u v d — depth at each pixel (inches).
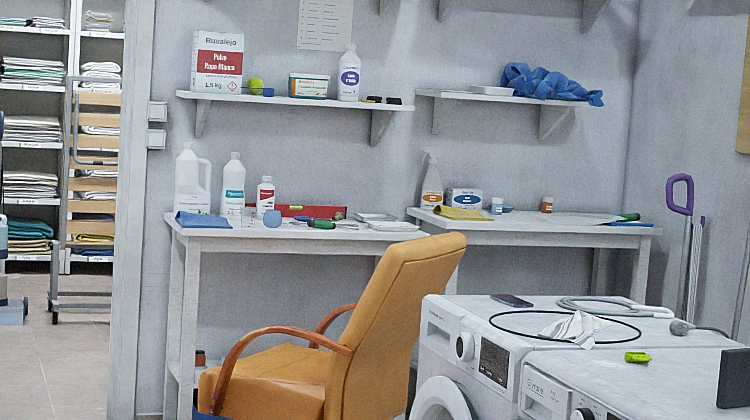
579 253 206.31
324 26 187.80
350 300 194.85
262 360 156.92
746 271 169.71
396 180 194.63
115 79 257.26
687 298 184.70
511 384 111.61
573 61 201.44
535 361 108.35
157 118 179.92
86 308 274.24
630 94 205.44
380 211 194.48
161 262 184.80
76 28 304.17
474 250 200.32
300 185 189.91
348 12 188.67
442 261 148.96
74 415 194.83
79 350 236.32
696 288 186.06
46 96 321.26
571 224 187.89
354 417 147.17
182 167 177.34
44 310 269.00
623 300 137.88
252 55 185.01
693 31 188.83
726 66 180.48
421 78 193.73
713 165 182.88
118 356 184.72
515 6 197.06
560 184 203.57
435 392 124.02
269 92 179.48
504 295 133.67
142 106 180.45
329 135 190.31
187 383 173.39
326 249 177.67
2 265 258.76
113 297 188.23
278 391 148.97
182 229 169.19
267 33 185.28
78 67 305.54
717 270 181.11
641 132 202.29
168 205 184.02
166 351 185.07
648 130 200.27
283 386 149.37
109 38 324.32
